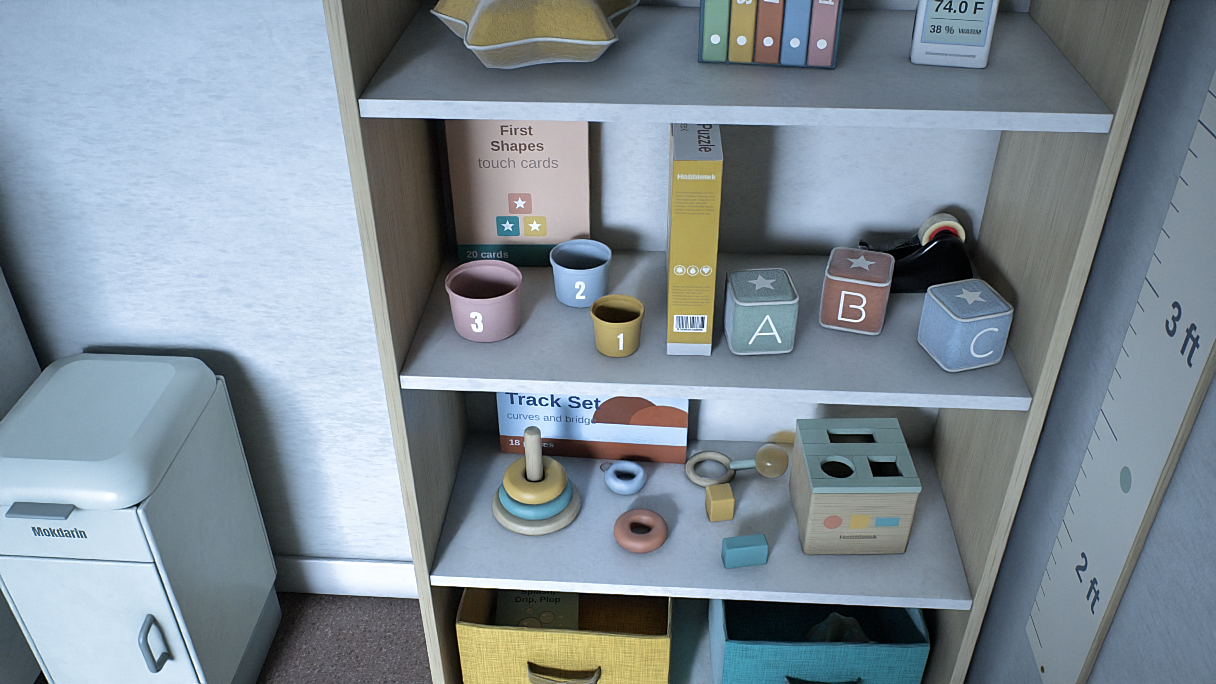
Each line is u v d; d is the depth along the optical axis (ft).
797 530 4.571
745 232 4.407
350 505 5.617
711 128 3.603
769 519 4.628
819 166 4.210
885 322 4.022
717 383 3.715
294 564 5.863
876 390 3.674
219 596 5.009
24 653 5.068
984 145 4.109
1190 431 2.832
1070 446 3.679
